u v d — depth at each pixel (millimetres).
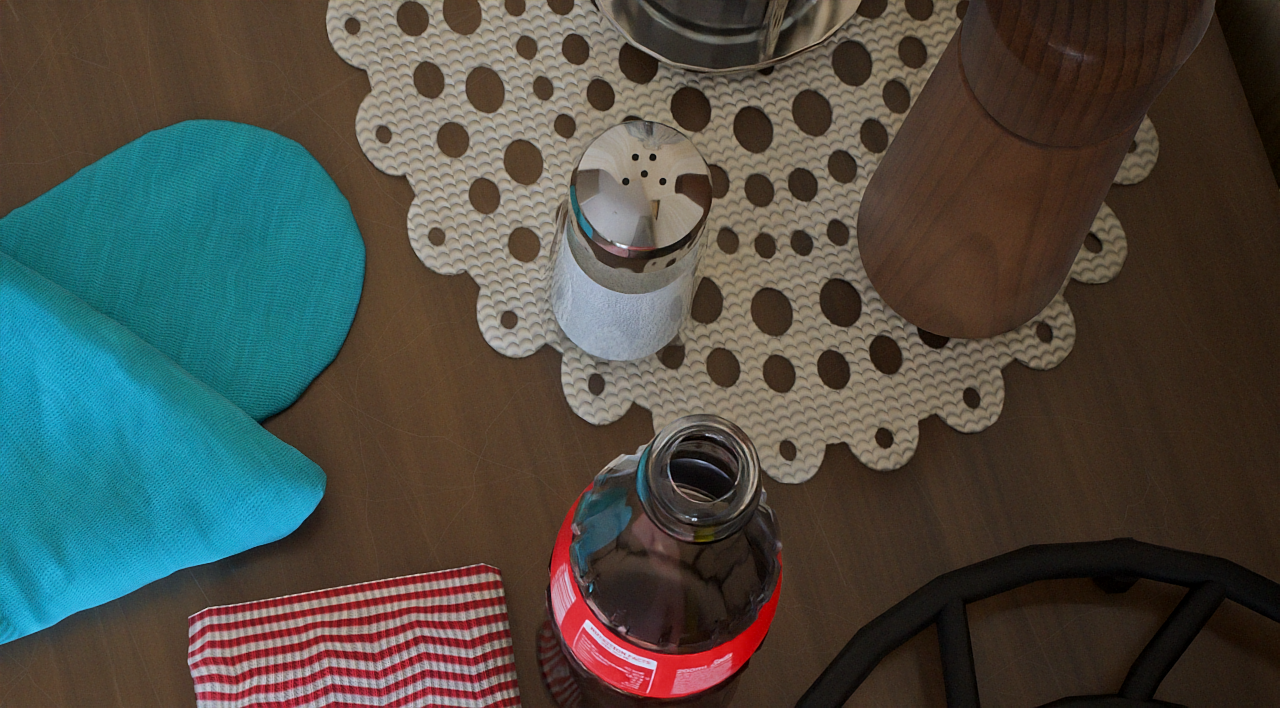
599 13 775
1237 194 762
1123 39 594
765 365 754
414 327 758
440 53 773
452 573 735
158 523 729
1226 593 721
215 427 733
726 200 763
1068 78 600
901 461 746
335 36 775
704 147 766
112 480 735
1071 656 736
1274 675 734
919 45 773
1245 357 752
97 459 738
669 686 644
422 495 748
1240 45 821
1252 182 763
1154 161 763
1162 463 747
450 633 730
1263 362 752
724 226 762
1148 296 756
